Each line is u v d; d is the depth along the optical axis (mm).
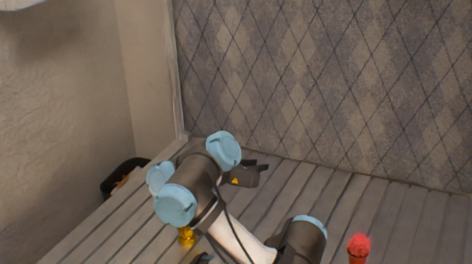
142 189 1687
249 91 1776
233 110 1832
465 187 1580
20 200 1910
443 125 1516
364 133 1649
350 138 1672
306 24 1578
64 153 2070
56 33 1921
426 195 1590
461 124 1498
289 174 1722
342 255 1384
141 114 2373
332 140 1707
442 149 1549
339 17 1520
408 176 1654
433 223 1476
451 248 1385
